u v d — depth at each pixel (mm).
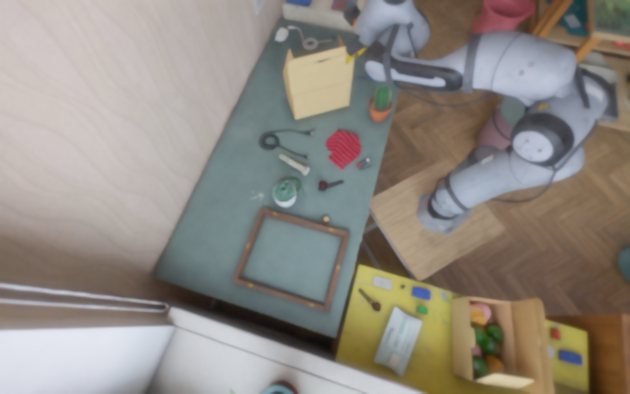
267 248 1052
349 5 1437
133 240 918
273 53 1395
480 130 2101
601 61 2047
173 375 811
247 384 798
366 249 1674
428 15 2540
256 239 1065
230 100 1266
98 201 757
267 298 989
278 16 1510
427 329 1042
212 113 1158
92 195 735
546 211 1868
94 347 569
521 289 1700
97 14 631
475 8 2557
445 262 1152
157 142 907
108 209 794
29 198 597
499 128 1802
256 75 1348
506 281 1718
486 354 920
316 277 1010
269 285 1004
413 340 1004
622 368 908
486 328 964
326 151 1192
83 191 709
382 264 1772
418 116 2158
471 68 607
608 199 1887
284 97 1298
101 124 708
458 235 1190
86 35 620
